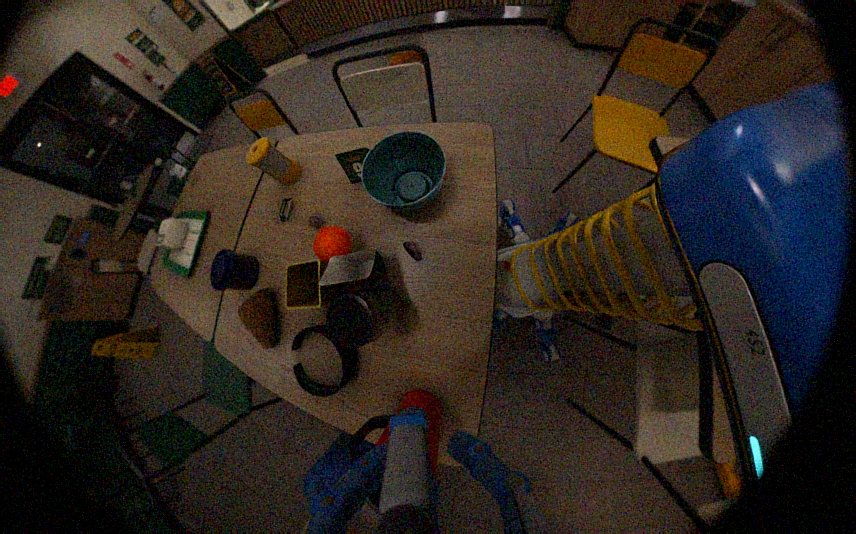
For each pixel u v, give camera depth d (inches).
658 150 13.43
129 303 58.99
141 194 39.61
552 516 16.08
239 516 21.43
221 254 15.28
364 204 18.01
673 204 3.12
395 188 17.78
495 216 15.01
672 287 8.05
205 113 113.48
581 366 27.64
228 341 15.36
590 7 45.26
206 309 17.50
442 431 9.75
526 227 41.14
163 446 10.99
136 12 54.53
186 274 19.54
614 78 51.24
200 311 17.58
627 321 28.16
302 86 89.45
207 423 34.50
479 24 77.71
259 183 23.46
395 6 73.60
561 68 57.52
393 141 15.46
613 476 16.59
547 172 44.72
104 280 49.62
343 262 14.35
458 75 65.36
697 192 2.52
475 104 58.03
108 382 41.94
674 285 7.89
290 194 20.77
